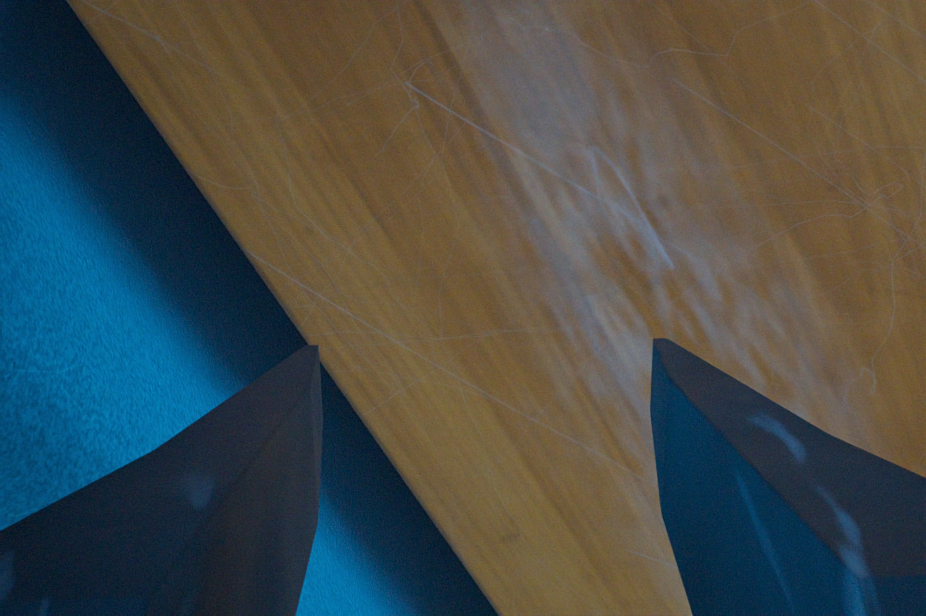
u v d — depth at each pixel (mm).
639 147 556
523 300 587
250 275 685
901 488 185
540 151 551
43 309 519
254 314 675
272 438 201
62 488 524
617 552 667
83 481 531
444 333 590
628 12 526
